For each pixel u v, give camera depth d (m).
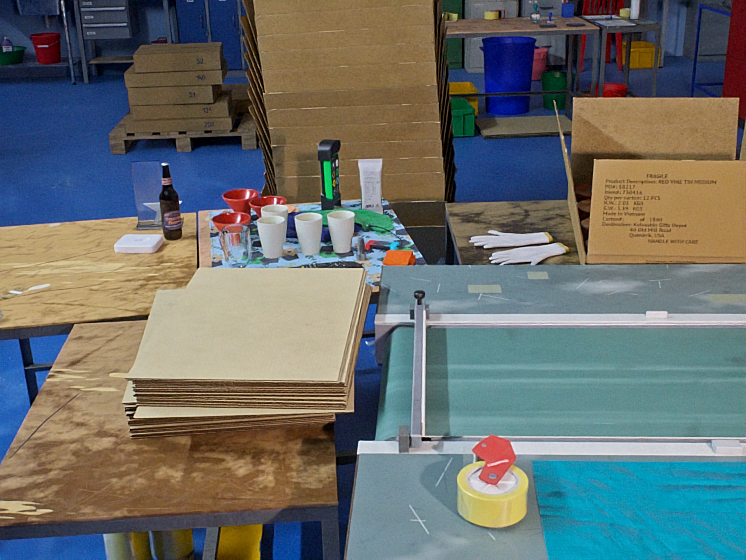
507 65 7.347
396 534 1.429
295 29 3.918
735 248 2.519
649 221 2.512
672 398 1.798
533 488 1.531
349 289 2.186
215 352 1.901
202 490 1.731
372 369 3.570
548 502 1.493
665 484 1.530
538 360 1.955
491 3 9.014
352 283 2.219
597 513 1.464
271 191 4.254
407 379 1.893
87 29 9.008
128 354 2.254
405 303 2.228
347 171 4.121
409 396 1.829
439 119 4.076
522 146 6.592
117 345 2.300
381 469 1.591
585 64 9.561
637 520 1.446
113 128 7.403
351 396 1.853
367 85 3.984
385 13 3.853
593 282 2.319
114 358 2.236
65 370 2.185
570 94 7.336
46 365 3.329
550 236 2.893
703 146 3.172
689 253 2.541
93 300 2.561
